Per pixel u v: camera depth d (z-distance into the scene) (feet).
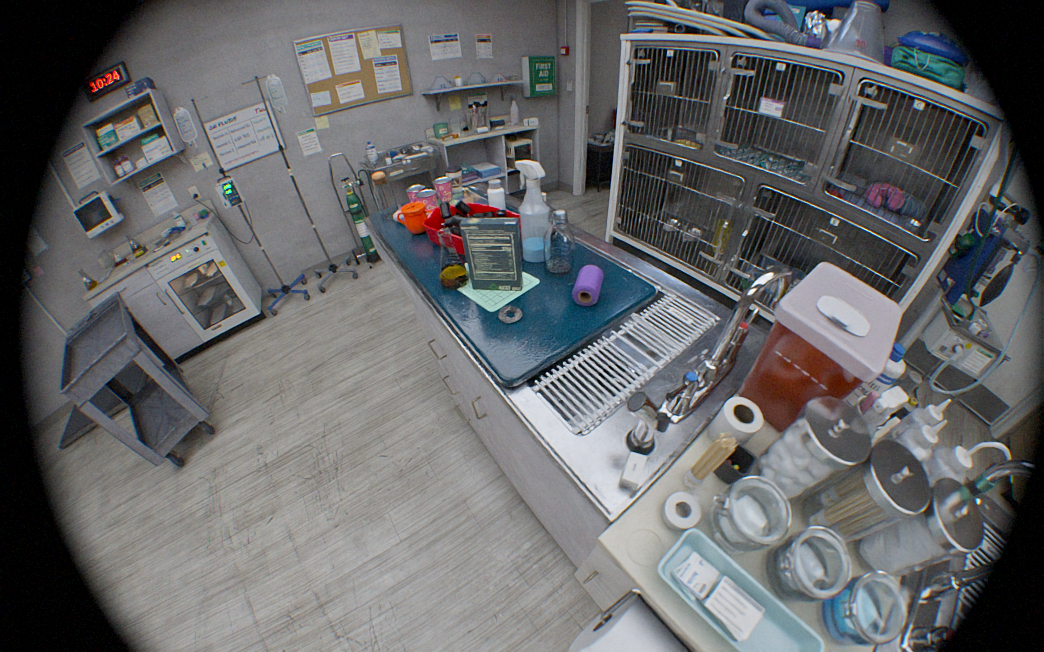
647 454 1.713
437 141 8.373
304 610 3.064
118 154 3.957
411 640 2.964
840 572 0.914
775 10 3.303
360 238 8.668
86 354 3.071
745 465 1.526
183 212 5.684
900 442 1.104
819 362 1.333
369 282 8.502
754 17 3.419
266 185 6.852
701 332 2.420
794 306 1.400
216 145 5.515
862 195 4.387
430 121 8.665
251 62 5.027
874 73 2.596
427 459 4.775
